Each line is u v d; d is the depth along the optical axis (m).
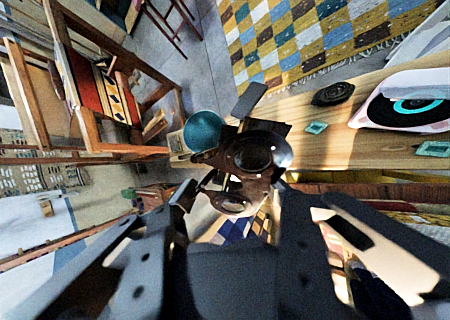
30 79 0.657
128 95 0.884
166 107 1.434
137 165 2.040
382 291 0.086
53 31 0.524
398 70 0.194
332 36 0.572
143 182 2.272
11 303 0.122
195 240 0.213
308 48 0.627
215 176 0.144
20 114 0.686
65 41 0.545
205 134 0.414
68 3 1.308
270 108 0.312
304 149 0.286
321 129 0.257
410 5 0.448
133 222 0.055
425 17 0.436
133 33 1.552
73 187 1.588
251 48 0.783
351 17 0.530
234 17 0.808
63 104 0.755
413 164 0.202
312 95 0.260
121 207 2.005
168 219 0.052
